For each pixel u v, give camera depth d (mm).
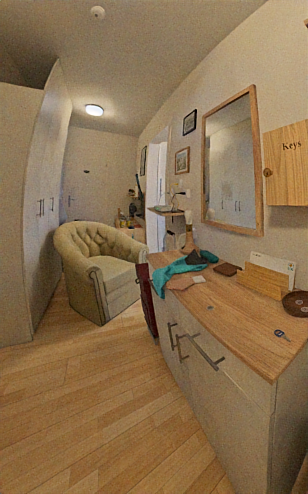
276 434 133
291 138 557
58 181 1554
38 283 726
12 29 566
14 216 642
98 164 2784
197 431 274
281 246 612
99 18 763
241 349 248
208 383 299
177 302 501
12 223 621
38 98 867
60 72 1119
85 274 877
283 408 166
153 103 2119
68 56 1023
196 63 1452
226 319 362
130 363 579
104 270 1182
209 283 582
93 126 2655
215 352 304
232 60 1042
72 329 684
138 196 2422
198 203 1128
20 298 509
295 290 489
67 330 656
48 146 1163
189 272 673
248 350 244
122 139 3223
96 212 2581
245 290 526
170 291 556
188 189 1227
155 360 651
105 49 1087
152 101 2066
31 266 688
